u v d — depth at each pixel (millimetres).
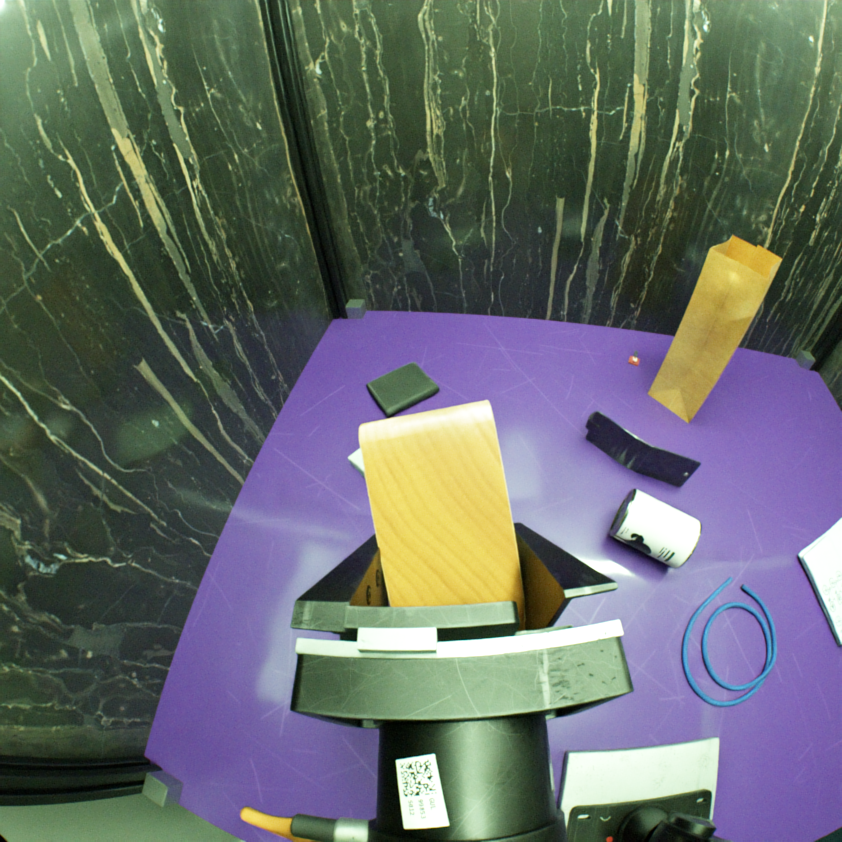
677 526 393
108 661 270
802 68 230
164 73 251
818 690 239
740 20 226
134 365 339
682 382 568
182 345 414
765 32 220
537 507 515
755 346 700
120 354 317
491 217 649
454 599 159
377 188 638
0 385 179
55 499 239
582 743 297
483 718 78
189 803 239
